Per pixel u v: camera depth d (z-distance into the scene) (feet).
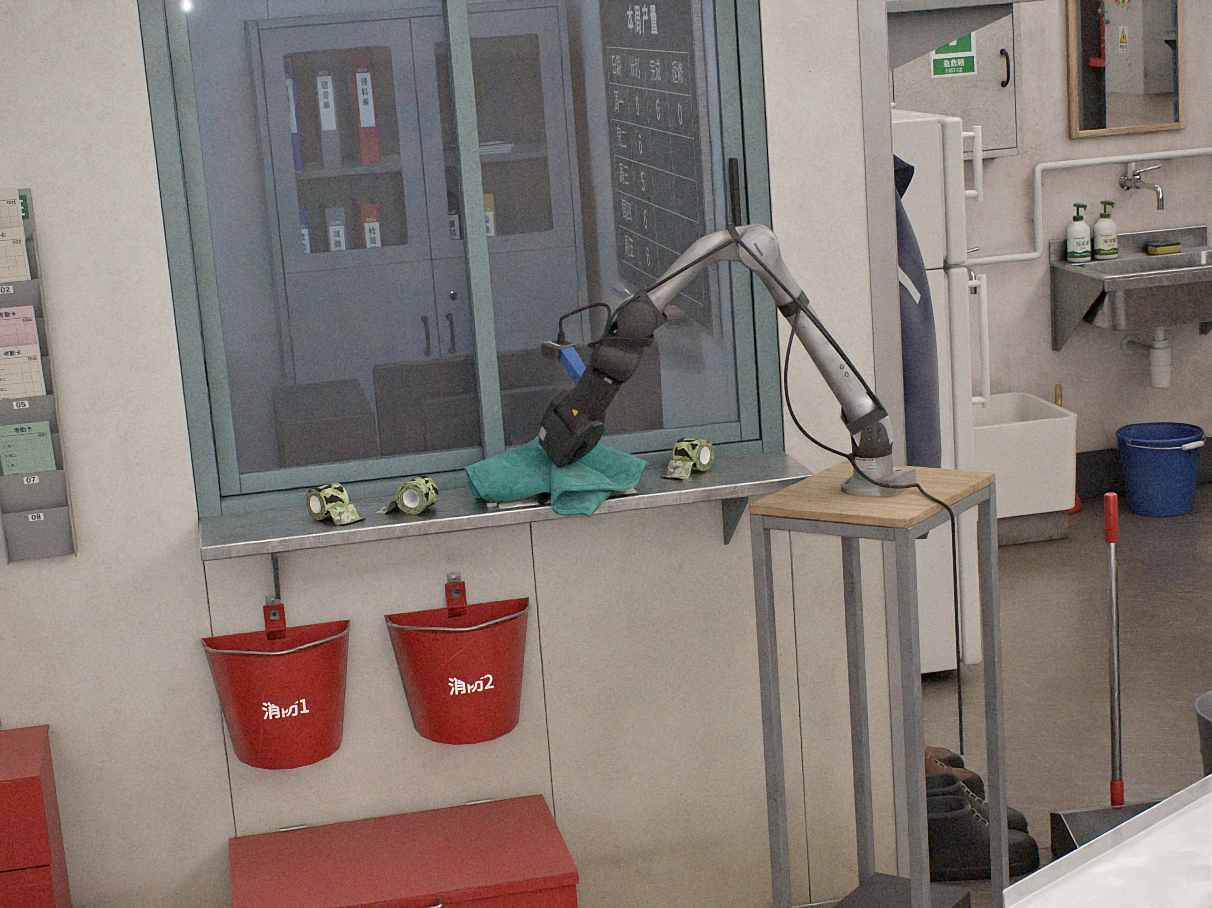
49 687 12.073
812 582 12.834
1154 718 16.879
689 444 12.254
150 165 11.604
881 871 13.311
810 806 13.128
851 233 12.442
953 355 17.476
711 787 12.976
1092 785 15.626
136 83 11.503
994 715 11.860
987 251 23.014
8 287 11.445
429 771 12.609
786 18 12.113
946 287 17.379
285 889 11.623
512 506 11.789
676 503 11.878
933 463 13.478
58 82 11.425
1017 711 17.265
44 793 11.453
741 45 12.111
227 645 12.183
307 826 12.465
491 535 12.391
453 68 11.847
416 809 12.641
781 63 12.160
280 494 12.155
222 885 12.505
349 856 12.006
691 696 12.832
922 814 11.151
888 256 12.503
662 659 12.749
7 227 11.360
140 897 12.424
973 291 22.171
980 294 17.536
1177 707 17.083
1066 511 22.157
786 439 12.620
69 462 11.841
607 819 12.888
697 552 12.655
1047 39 22.666
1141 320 22.104
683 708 12.838
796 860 13.184
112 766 12.235
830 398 12.621
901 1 12.507
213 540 11.538
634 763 12.848
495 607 12.443
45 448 11.617
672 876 13.045
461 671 12.046
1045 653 18.635
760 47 12.135
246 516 12.028
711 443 12.574
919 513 10.891
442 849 12.006
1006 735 16.754
